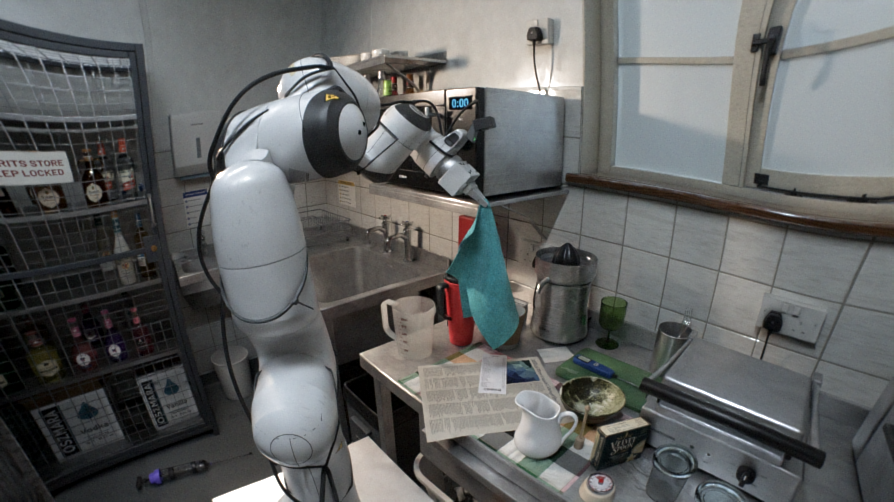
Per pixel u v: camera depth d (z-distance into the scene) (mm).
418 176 1177
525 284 1499
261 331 440
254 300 423
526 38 1240
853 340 728
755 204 840
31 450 1705
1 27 1083
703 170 1045
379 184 1363
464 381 1019
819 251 744
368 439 882
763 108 862
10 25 1091
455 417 887
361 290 2214
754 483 572
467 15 1399
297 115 428
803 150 829
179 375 1847
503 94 995
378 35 1840
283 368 477
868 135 745
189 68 1830
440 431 851
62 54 1472
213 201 400
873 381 721
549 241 1374
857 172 767
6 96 1409
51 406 1473
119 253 1445
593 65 1145
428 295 1982
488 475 780
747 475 559
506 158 1060
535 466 736
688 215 985
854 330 724
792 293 802
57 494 1480
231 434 1958
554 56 1182
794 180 846
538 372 1049
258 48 2049
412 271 1831
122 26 1571
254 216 400
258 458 1814
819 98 786
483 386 996
